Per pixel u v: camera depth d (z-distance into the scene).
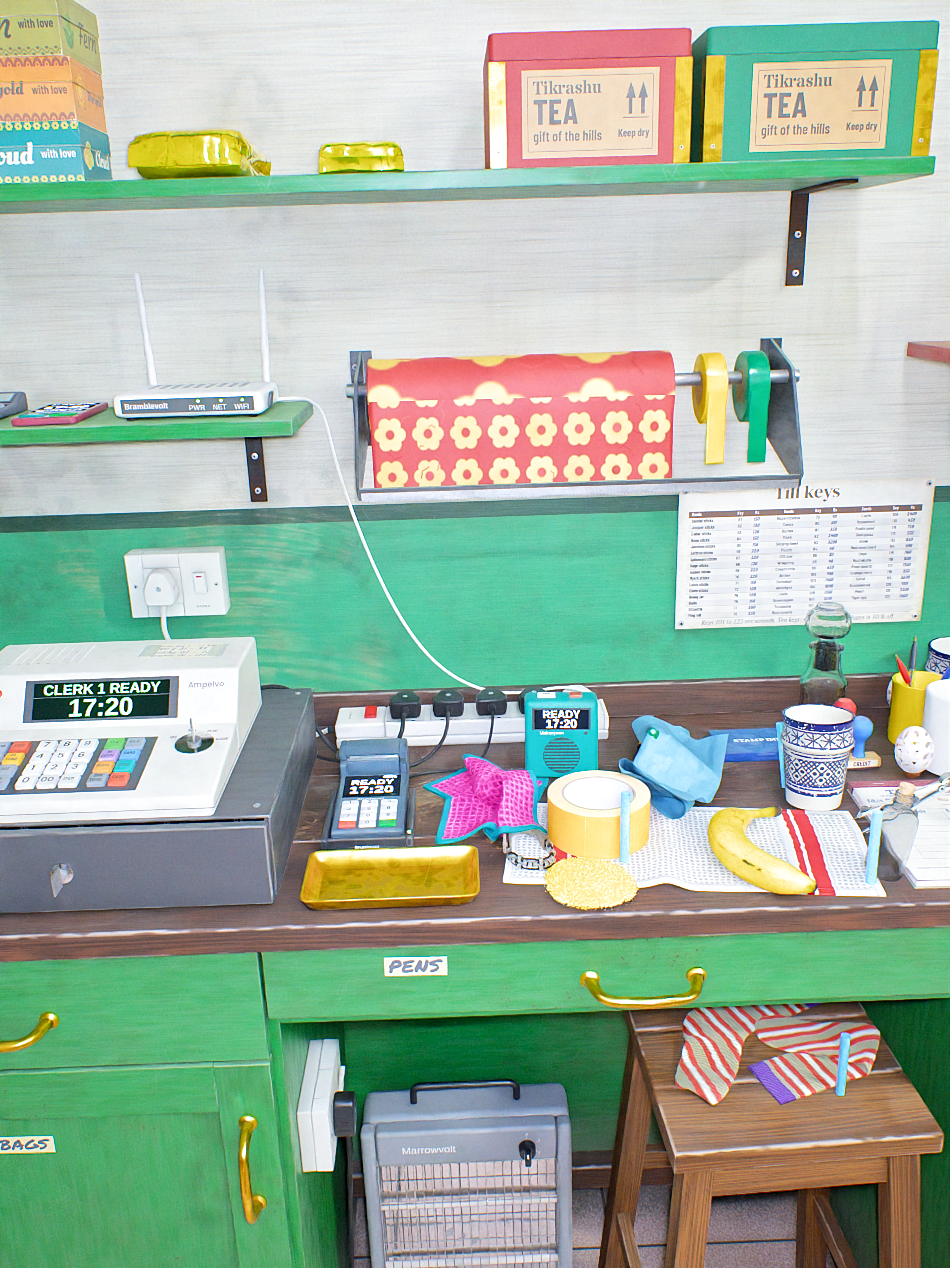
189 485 1.412
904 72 1.091
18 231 1.307
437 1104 1.461
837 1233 1.483
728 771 1.344
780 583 1.467
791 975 1.110
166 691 1.190
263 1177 1.180
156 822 1.156
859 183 1.218
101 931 1.051
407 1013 1.115
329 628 1.479
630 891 1.079
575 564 1.458
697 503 1.429
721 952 1.099
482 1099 1.466
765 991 1.115
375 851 1.151
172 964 1.089
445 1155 1.425
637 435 1.270
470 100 1.272
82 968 1.088
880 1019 1.474
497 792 1.237
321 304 1.342
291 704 1.335
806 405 1.395
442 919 1.054
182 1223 1.208
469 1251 1.509
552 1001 1.113
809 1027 1.330
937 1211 1.311
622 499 1.430
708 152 1.111
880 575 1.466
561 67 1.083
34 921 1.071
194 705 1.187
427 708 1.472
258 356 1.361
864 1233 1.564
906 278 1.347
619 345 1.366
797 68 1.087
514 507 1.430
